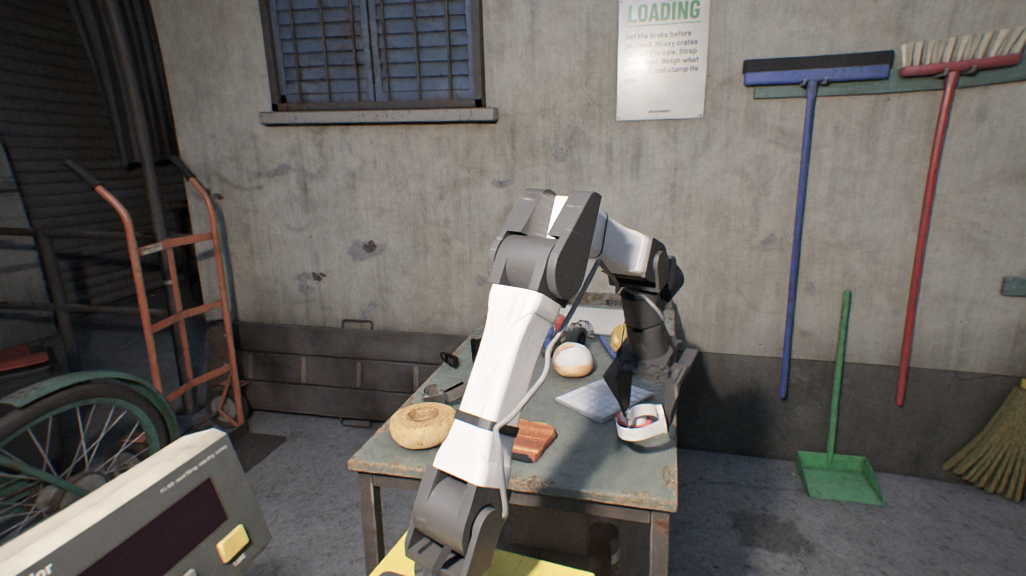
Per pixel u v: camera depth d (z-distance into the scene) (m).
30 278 3.869
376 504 0.964
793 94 2.016
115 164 4.590
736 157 2.121
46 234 3.001
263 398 2.751
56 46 4.239
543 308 0.610
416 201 2.454
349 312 2.657
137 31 4.383
